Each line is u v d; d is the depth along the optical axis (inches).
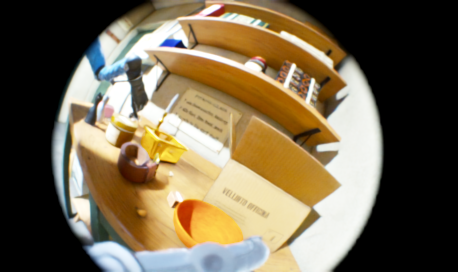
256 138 7.61
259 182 8.89
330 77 12.23
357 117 8.48
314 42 13.57
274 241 8.03
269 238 8.19
